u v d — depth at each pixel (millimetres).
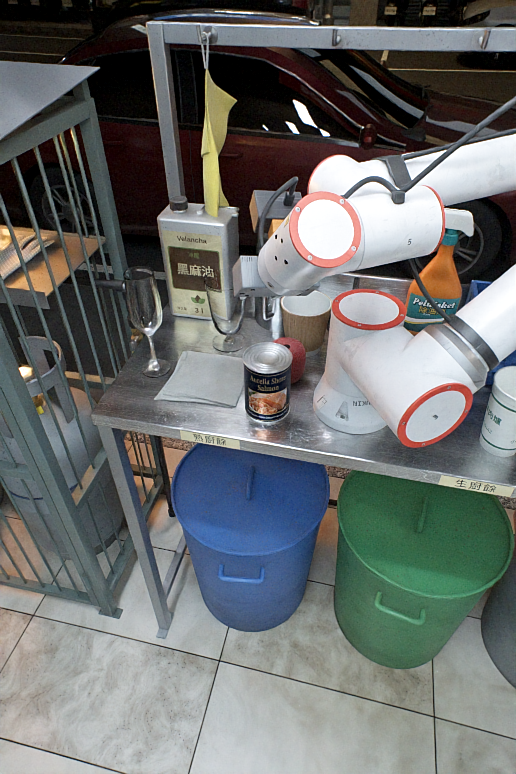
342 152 3078
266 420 902
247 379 863
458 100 3649
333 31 818
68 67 1017
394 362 710
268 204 643
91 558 1360
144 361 1043
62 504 1187
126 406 941
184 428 898
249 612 1428
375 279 1165
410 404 666
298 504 1288
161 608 1443
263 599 1373
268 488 1326
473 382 686
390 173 637
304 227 517
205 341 1095
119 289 1205
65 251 1060
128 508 1132
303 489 1324
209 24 911
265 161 3188
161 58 957
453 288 1022
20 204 3771
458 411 710
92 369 2805
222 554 1210
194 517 1261
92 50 3172
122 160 3371
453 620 1233
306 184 3217
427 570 1153
